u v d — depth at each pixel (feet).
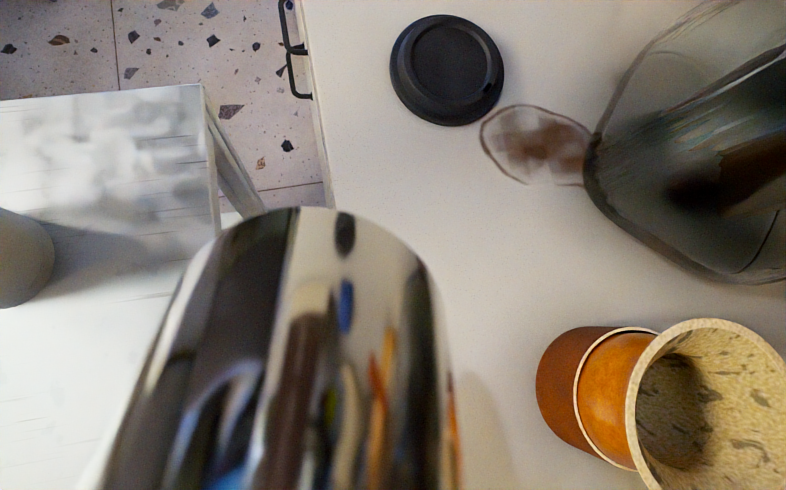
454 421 0.172
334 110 1.283
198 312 0.175
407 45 1.279
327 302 0.172
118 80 4.192
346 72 1.306
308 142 4.311
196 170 1.729
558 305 1.269
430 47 1.297
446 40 1.307
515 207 1.301
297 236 0.219
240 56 4.369
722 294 1.335
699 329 0.862
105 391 1.569
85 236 1.643
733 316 1.328
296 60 4.430
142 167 1.706
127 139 1.716
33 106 1.695
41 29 4.184
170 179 1.712
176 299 0.208
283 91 4.364
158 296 1.640
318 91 1.288
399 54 1.294
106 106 1.727
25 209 1.633
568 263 1.293
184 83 4.261
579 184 1.334
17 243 1.423
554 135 1.352
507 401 1.210
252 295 0.174
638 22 1.454
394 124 1.298
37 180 1.654
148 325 1.620
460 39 1.313
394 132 1.294
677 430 1.066
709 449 0.945
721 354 0.909
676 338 0.860
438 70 1.288
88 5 4.273
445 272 1.246
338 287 0.184
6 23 4.154
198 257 0.242
